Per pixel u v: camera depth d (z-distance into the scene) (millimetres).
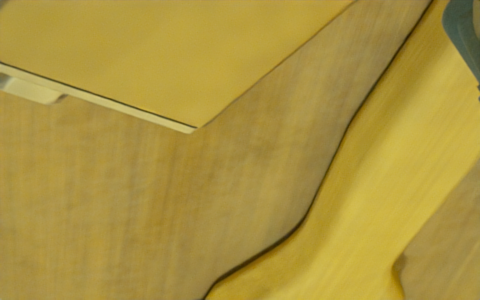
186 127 171
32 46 146
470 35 64
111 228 248
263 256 273
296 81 223
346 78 227
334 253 254
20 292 260
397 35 220
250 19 154
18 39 144
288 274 265
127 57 153
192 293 284
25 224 237
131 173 233
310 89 226
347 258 256
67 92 156
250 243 271
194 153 233
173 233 257
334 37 215
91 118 214
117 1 144
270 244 274
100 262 259
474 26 64
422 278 316
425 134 222
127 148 225
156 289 277
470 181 277
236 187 249
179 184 241
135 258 262
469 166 239
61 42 147
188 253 267
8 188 225
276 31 157
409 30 220
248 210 258
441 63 209
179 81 160
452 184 242
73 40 147
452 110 218
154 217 249
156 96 162
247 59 161
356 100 234
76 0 141
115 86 157
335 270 259
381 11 212
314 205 257
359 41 218
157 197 243
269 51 160
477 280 329
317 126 238
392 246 258
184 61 157
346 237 249
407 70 217
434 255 306
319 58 219
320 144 244
